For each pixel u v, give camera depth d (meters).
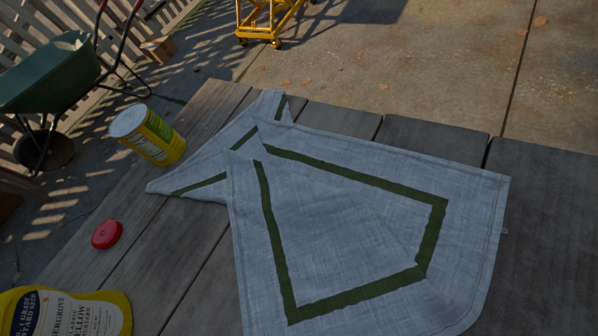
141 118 0.413
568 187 0.280
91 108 2.399
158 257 0.385
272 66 1.916
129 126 0.410
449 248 0.281
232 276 0.337
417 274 0.267
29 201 1.915
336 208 0.327
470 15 1.593
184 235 0.392
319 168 0.382
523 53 1.335
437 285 0.267
